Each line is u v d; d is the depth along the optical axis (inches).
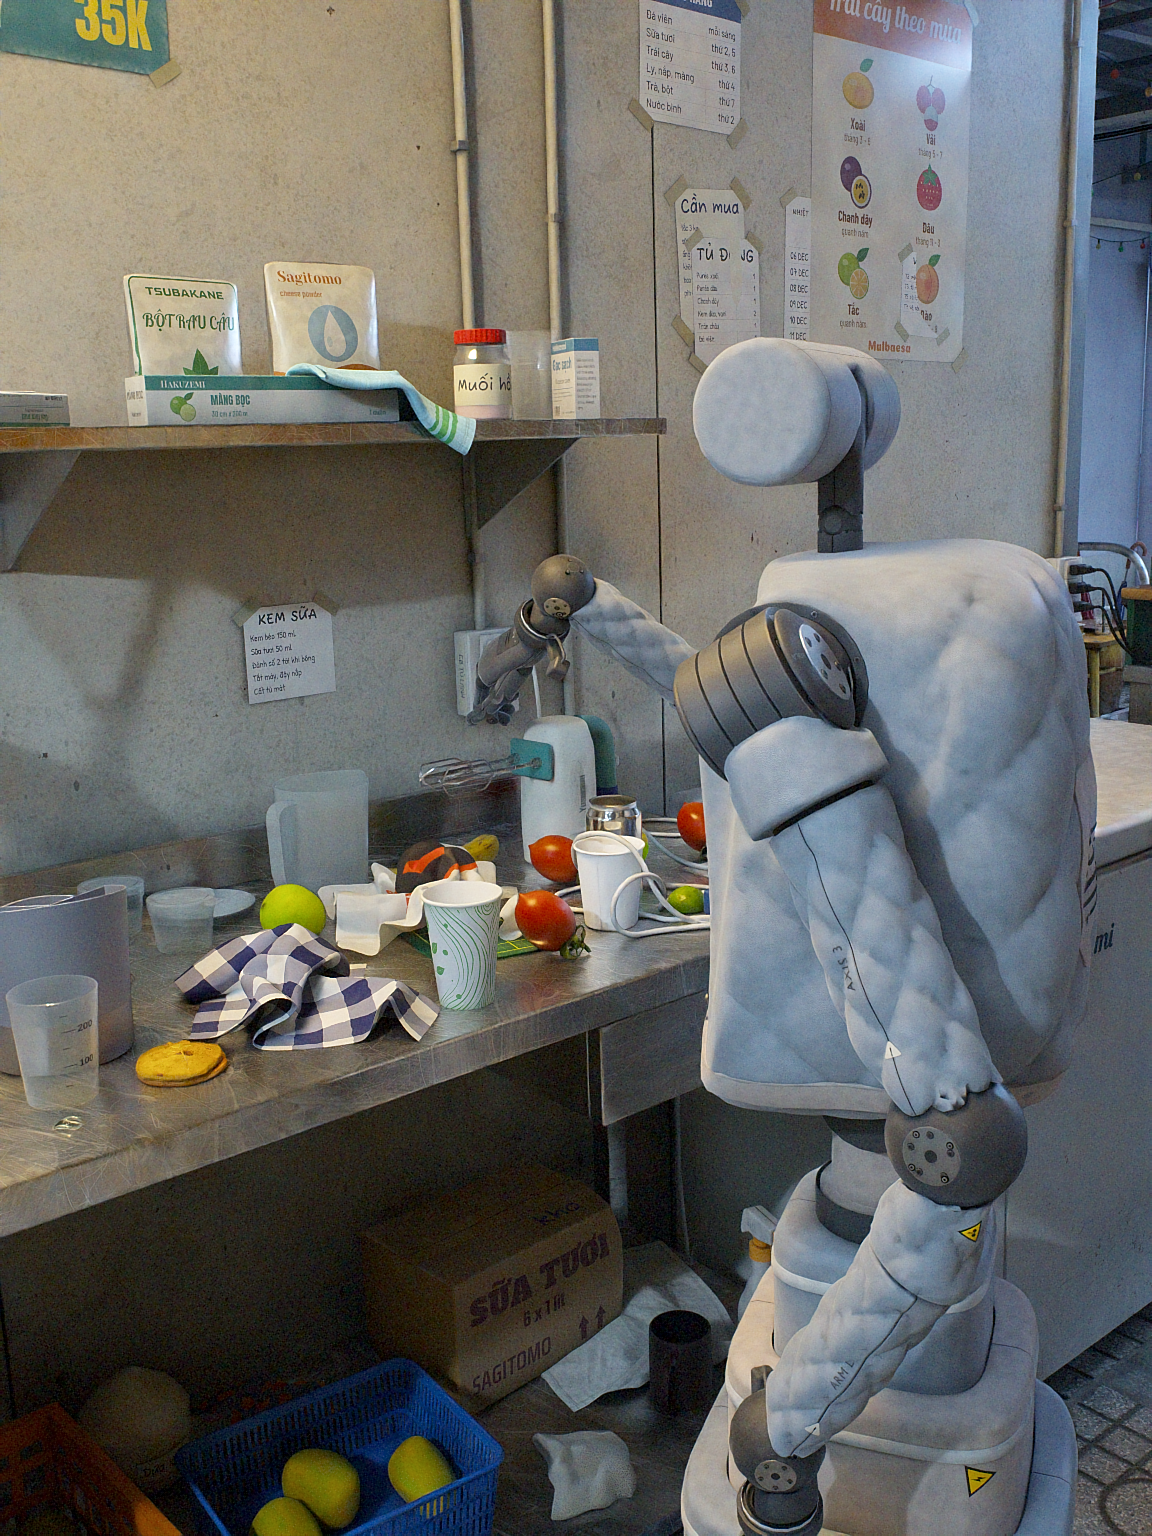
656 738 93.56
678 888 68.19
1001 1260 79.42
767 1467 42.89
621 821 67.64
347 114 73.96
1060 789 42.94
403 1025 53.73
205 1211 77.33
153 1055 51.55
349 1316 84.28
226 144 70.15
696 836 75.90
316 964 56.62
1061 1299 84.25
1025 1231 80.69
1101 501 312.19
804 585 43.32
